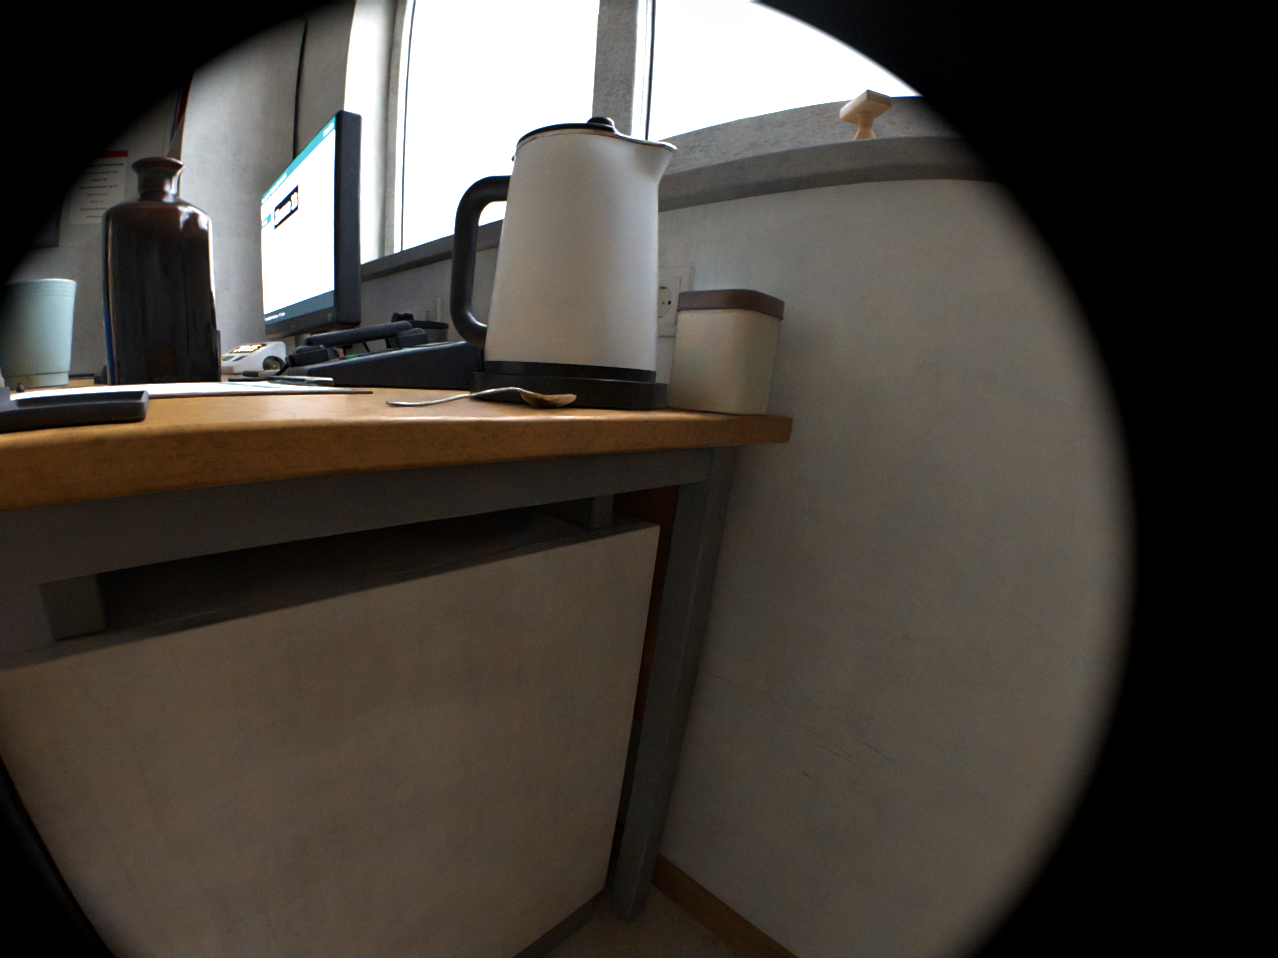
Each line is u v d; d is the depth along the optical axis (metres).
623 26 0.664
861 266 0.449
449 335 0.979
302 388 0.420
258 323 1.536
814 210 0.468
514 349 0.412
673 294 0.598
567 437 0.317
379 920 0.442
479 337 0.499
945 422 0.424
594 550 0.484
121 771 0.268
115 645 0.253
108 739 0.260
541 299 0.393
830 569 0.529
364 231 1.308
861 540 0.500
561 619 0.482
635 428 0.356
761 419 0.468
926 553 0.456
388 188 1.290
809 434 0.521
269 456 0.211
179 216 0.475
